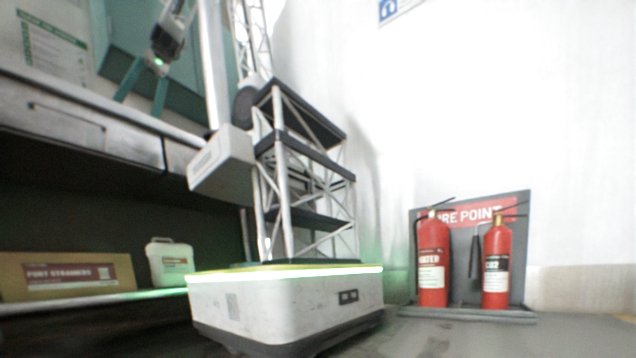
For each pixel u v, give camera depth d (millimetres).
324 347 558
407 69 1104
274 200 786
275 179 532
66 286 643
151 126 706
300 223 627
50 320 869
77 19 835
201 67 1094
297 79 1445
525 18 846
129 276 775
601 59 766
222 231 1523
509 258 856
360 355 595
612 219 839
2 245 744
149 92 1046
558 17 798
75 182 775
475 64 962
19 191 773
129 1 819
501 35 895
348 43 1229
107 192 893
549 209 933
